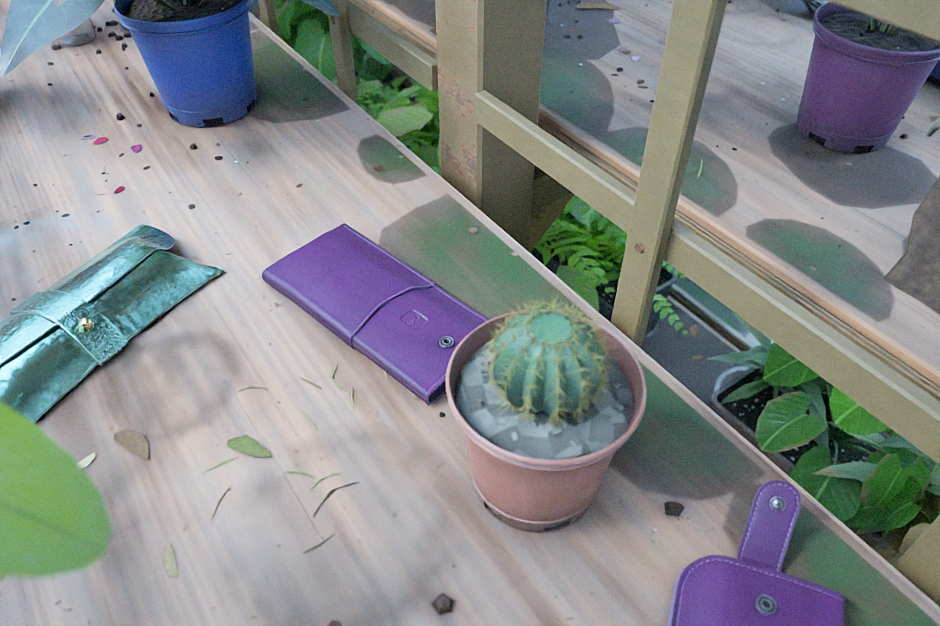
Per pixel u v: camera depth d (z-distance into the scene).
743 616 0.292
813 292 0.455
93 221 0.507
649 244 0.402
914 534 0.734
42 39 0.464
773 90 0.644
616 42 0.716
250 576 0.319
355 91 0.684
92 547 0.160
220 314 0.439
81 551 0.157
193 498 0.348
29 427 0.171
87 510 0.164
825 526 0.336
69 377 0.393
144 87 0.651
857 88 0.526
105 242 0.490
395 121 1.185
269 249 0.484
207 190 0.534
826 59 0.533
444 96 0.559
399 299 0.429
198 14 0.547
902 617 0.305
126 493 0.350
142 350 0.418
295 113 0.615
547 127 0.616
